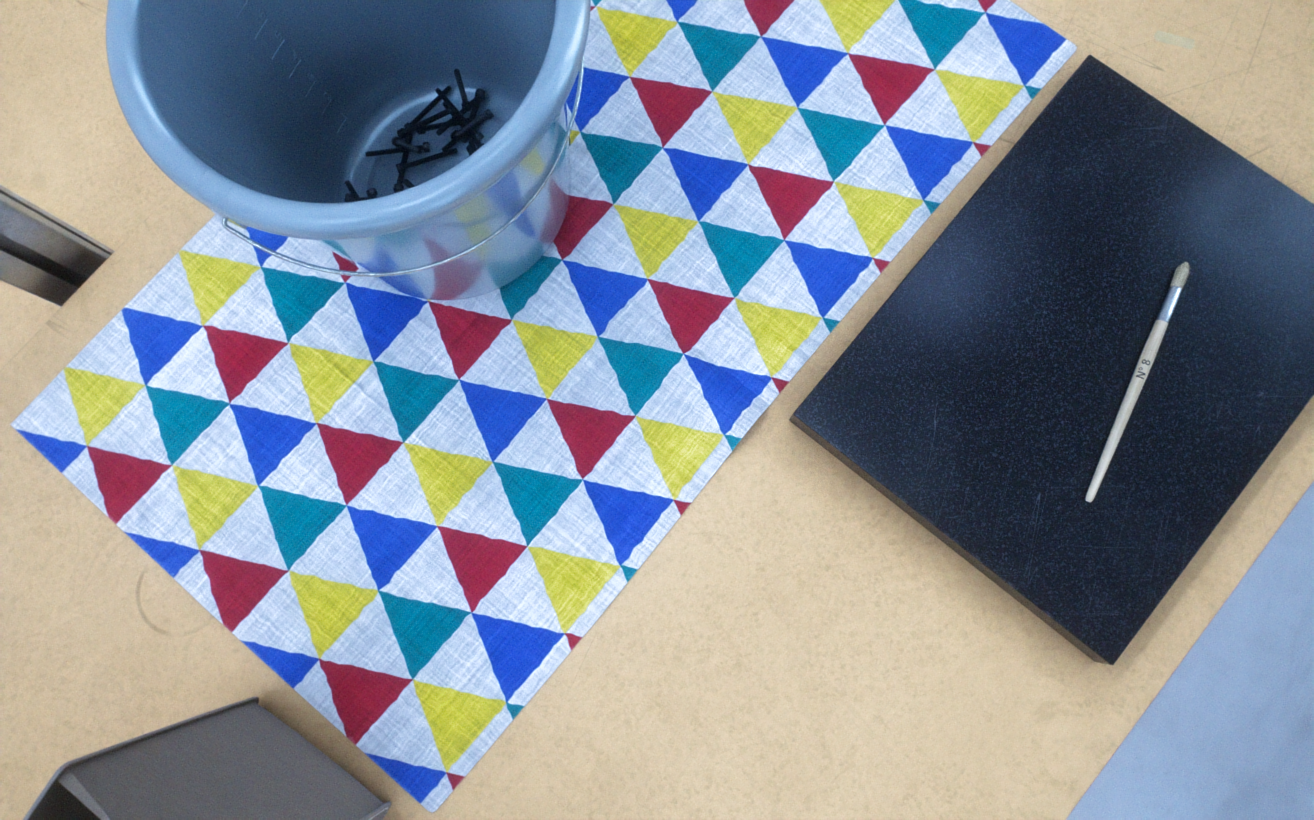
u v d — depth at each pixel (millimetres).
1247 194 737
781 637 718
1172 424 705
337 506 752
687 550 734
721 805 697
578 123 807
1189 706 1536
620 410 757
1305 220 731
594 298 771
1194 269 727
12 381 787
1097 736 694
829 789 695
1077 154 750
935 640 712
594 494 744
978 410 714
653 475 745
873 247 773
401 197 509
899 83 800
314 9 684
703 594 727
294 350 779
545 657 722
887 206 779
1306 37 791
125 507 760
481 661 724
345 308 784
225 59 631
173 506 759
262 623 737
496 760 710
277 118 699
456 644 727
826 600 722
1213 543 716
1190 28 798
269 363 778
